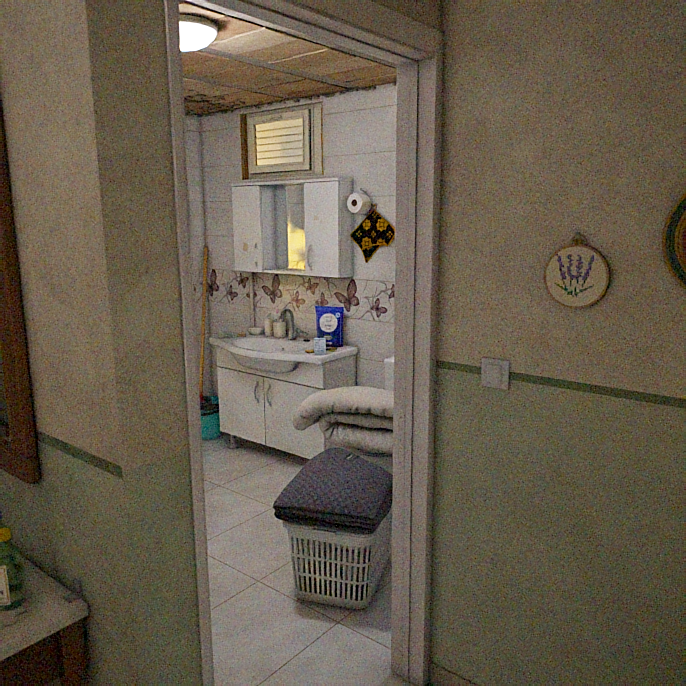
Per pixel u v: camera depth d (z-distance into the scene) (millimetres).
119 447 1131
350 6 1461
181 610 1285
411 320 1948
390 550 3058
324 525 2501
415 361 1970
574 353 1688
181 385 1218
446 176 1848
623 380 1618
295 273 4021
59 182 1121
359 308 3900
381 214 3687
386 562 2910
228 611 2592
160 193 1132
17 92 1167
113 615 1247
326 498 2513
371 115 3625
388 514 2805
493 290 1809
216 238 4654
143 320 1135
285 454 4307
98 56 1012
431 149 1820
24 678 1250
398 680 2198
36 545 1436
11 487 1476
